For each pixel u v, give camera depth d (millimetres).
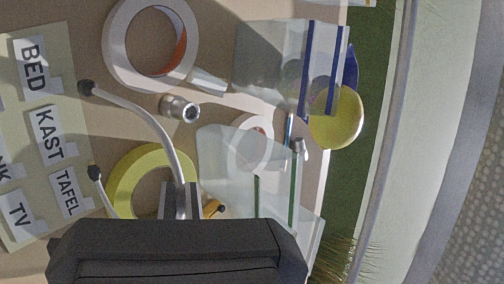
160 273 110
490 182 332
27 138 250
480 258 347
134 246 117
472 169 315
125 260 113
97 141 312
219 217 518
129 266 110
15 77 226
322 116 389
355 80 502
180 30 341
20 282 270
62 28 247
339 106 379
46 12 231
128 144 344
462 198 331
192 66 382
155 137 372
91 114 298
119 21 273
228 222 140
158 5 300
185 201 187
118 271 107
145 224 131
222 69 426
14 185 249
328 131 392
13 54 219
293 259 131
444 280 405
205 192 473
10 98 228
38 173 266
